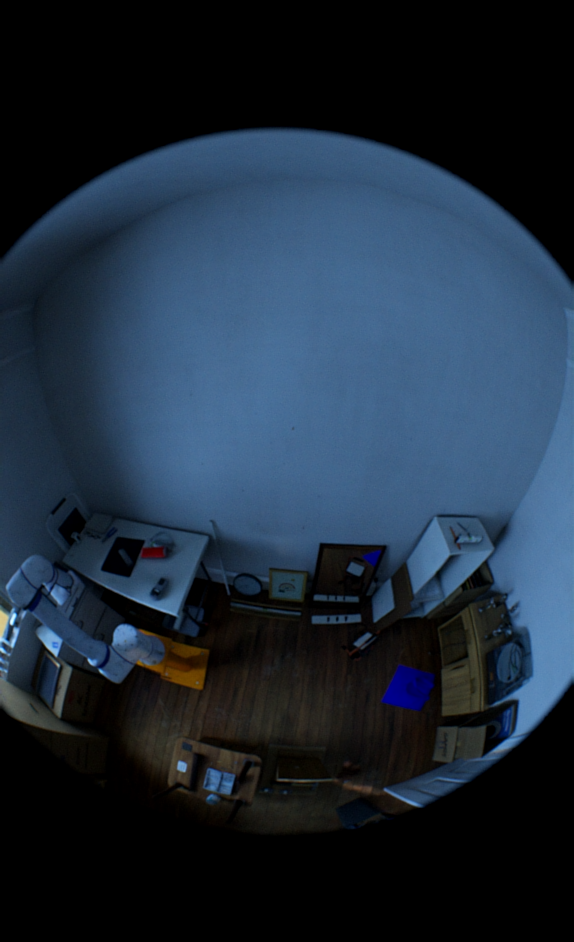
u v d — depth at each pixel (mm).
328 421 926
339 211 339
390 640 1398
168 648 942
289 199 320
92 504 1617
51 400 977
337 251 479
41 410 967
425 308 546
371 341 691
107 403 980
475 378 653
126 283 566
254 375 845
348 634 1505
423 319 579
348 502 1182
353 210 321
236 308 676
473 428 794
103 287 553
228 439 1046
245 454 1085
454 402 751
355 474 1068
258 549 1550
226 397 917
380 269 493
